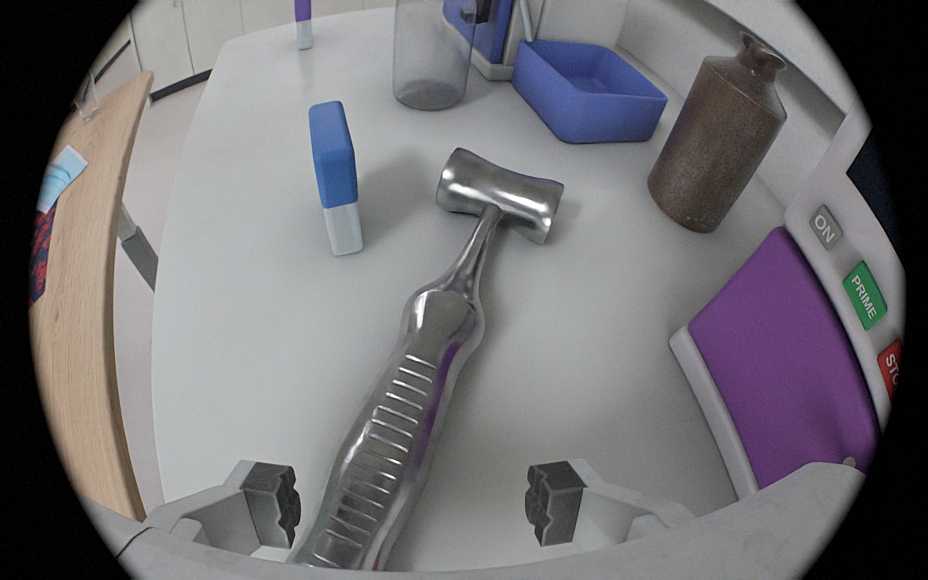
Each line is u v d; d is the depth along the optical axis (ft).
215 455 0.488
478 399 0.599
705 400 0.600
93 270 0.767
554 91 0.910
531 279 0.729
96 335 0.674
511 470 0.545
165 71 5.547
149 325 3.492
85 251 0.795
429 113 0.981
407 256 0.725
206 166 0.812
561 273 0.745
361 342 0.626
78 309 0.695
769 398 0.456
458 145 0.916
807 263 0.382
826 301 0.351
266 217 0.740
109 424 0.574
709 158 0.707
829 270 0.329
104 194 0.925
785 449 0.419
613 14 0.979
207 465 0.476
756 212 0.978
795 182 0.968
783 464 0.421
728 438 0.548
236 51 1.204
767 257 0.432
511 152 0.924
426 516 0.495
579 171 0.919
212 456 0.486
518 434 0.576
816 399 0.364
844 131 0.251
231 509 0.222
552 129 0.976
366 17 1.404
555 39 1.031
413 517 0.492
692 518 0.206
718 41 1.047
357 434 0.452
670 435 0.591
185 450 0.479
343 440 0.454
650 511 0.225
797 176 0.951
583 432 0.586
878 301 0.245
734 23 0.929
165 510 0.176
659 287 0.758
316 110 0.578
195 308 0.613
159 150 5.094
